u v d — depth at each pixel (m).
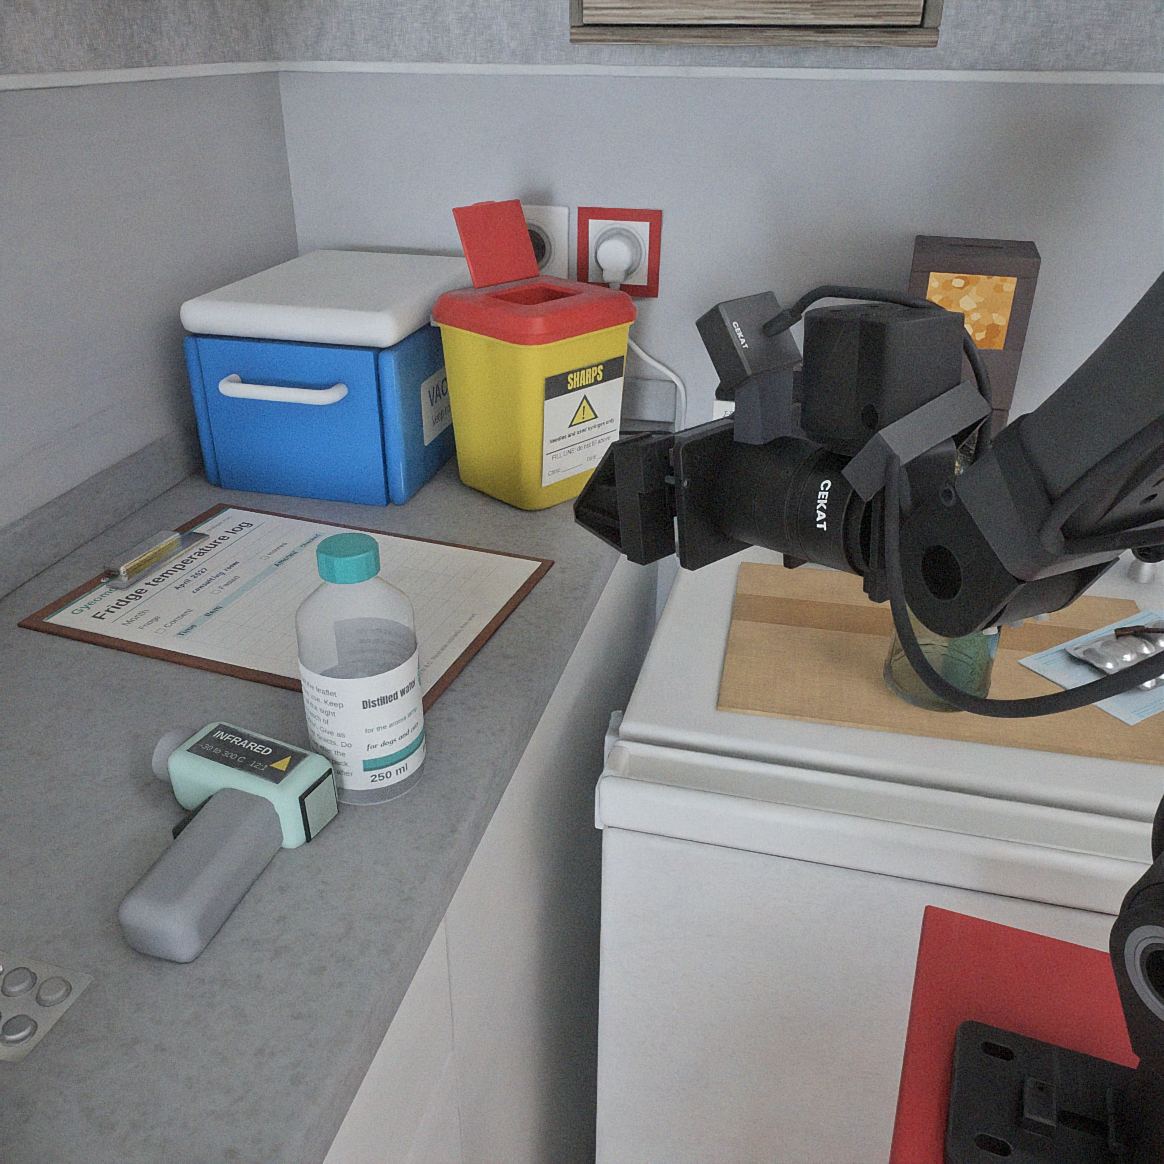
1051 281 0.985
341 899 0.512
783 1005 0.745
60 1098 0.416
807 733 0.735
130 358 0.906
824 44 0.811
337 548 0.526
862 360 0.474
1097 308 0.985
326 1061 0.432
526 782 0.727
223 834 0.503
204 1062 0.431
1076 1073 0.449
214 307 0.885
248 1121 0.408
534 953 0.820
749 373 0.534
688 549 0.570
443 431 0.993
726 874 0.703
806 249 1.026
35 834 0.552
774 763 0.723
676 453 0.551
